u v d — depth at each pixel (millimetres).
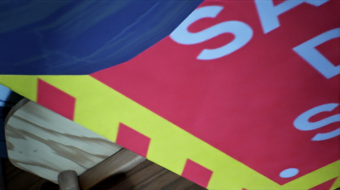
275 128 349
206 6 271
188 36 283
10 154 462
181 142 343
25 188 529
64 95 297
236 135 348
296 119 346
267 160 373
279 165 379
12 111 434
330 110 346
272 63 307
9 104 458
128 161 482
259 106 331
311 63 312
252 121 340
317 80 324
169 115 324
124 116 318
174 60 293
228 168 372
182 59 293
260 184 392
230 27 283
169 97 313
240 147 357
